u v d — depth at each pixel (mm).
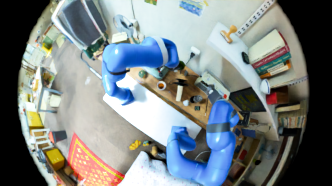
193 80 804
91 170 1049
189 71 815
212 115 260
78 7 218
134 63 246
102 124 1299
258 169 501
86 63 1410
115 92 436
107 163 1165
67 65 1375
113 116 1347
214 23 315
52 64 1292
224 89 631
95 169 1078
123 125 1342
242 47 267
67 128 1148
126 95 610
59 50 1399
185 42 572
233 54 246
